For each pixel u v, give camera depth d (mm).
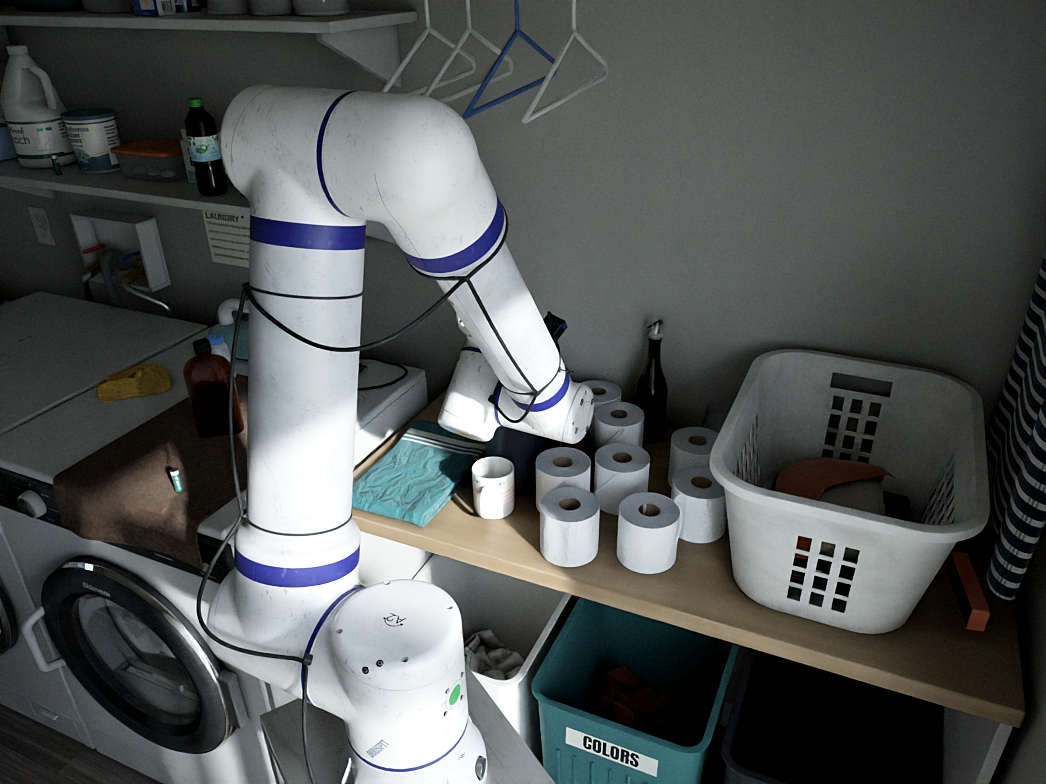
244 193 922
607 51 1546
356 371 981
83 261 2374
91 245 2380
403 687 917
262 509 976
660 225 1659
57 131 2035
